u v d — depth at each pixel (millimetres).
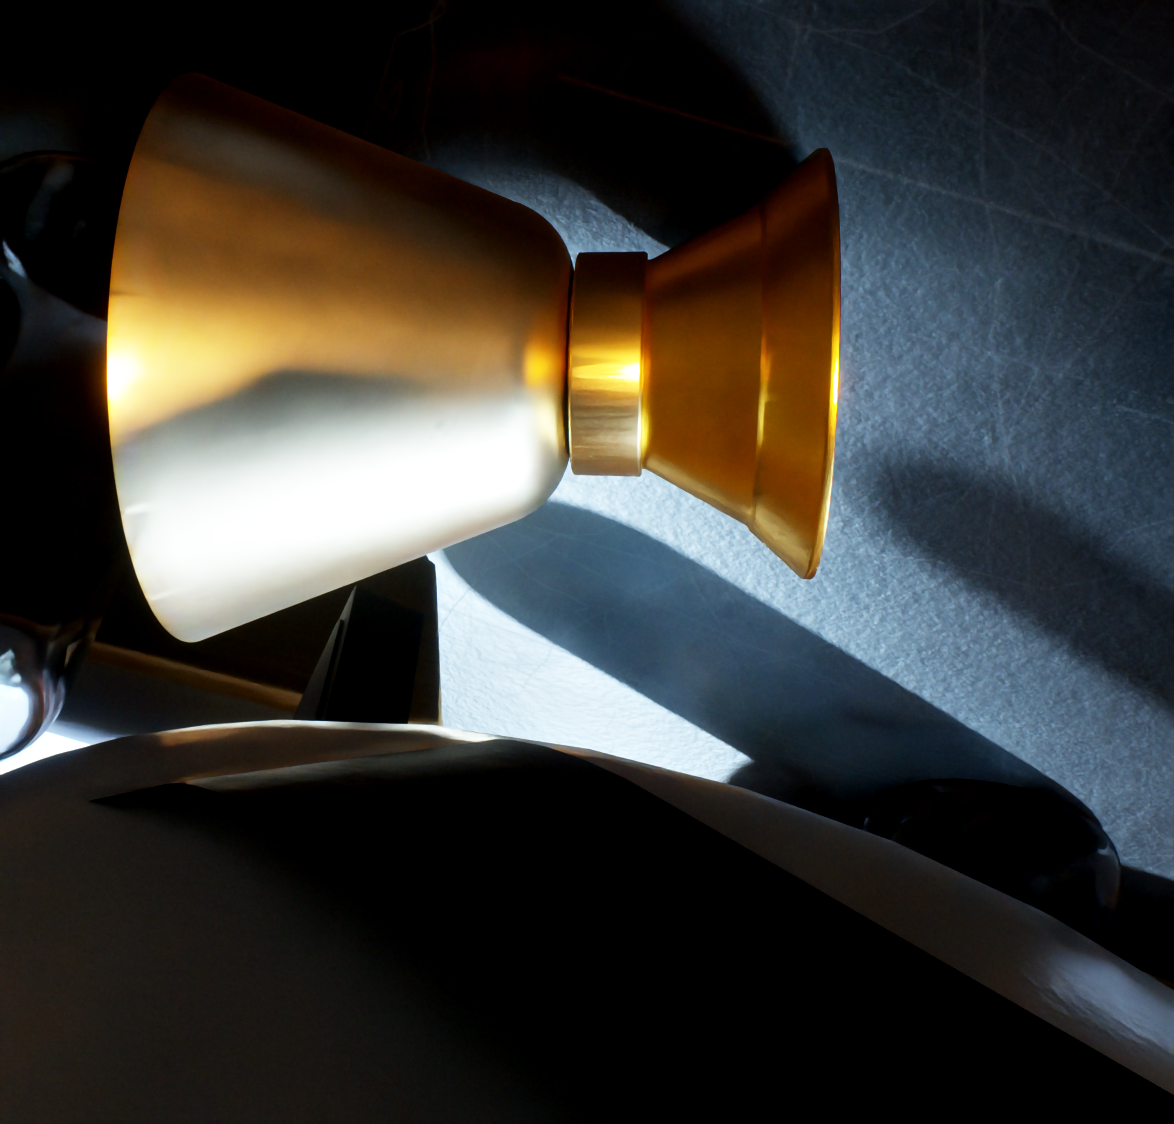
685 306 143
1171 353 163
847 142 154
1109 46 136
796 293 134
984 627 213
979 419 180
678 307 144
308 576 154
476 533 157
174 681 226
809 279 134
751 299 139
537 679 267
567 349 148
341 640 79
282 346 140
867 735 246
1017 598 205
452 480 147
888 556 207
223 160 145
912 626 218
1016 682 221
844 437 190
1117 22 134
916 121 149
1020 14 137
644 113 159
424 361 142
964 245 160
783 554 147
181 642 224
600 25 152
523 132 167
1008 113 145
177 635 159
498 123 167
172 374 139
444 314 142
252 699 222
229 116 150
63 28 177
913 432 185
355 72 168
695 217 169
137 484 141
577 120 163
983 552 200
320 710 74
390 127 173
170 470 141
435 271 143
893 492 196
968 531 197
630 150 164
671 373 143
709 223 169
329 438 142
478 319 143
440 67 163
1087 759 231
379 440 143
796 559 145
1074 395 172
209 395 139
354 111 172
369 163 150
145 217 140
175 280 139
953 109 147
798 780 266
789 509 140
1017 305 164
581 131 164
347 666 76
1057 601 203
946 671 224
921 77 145
